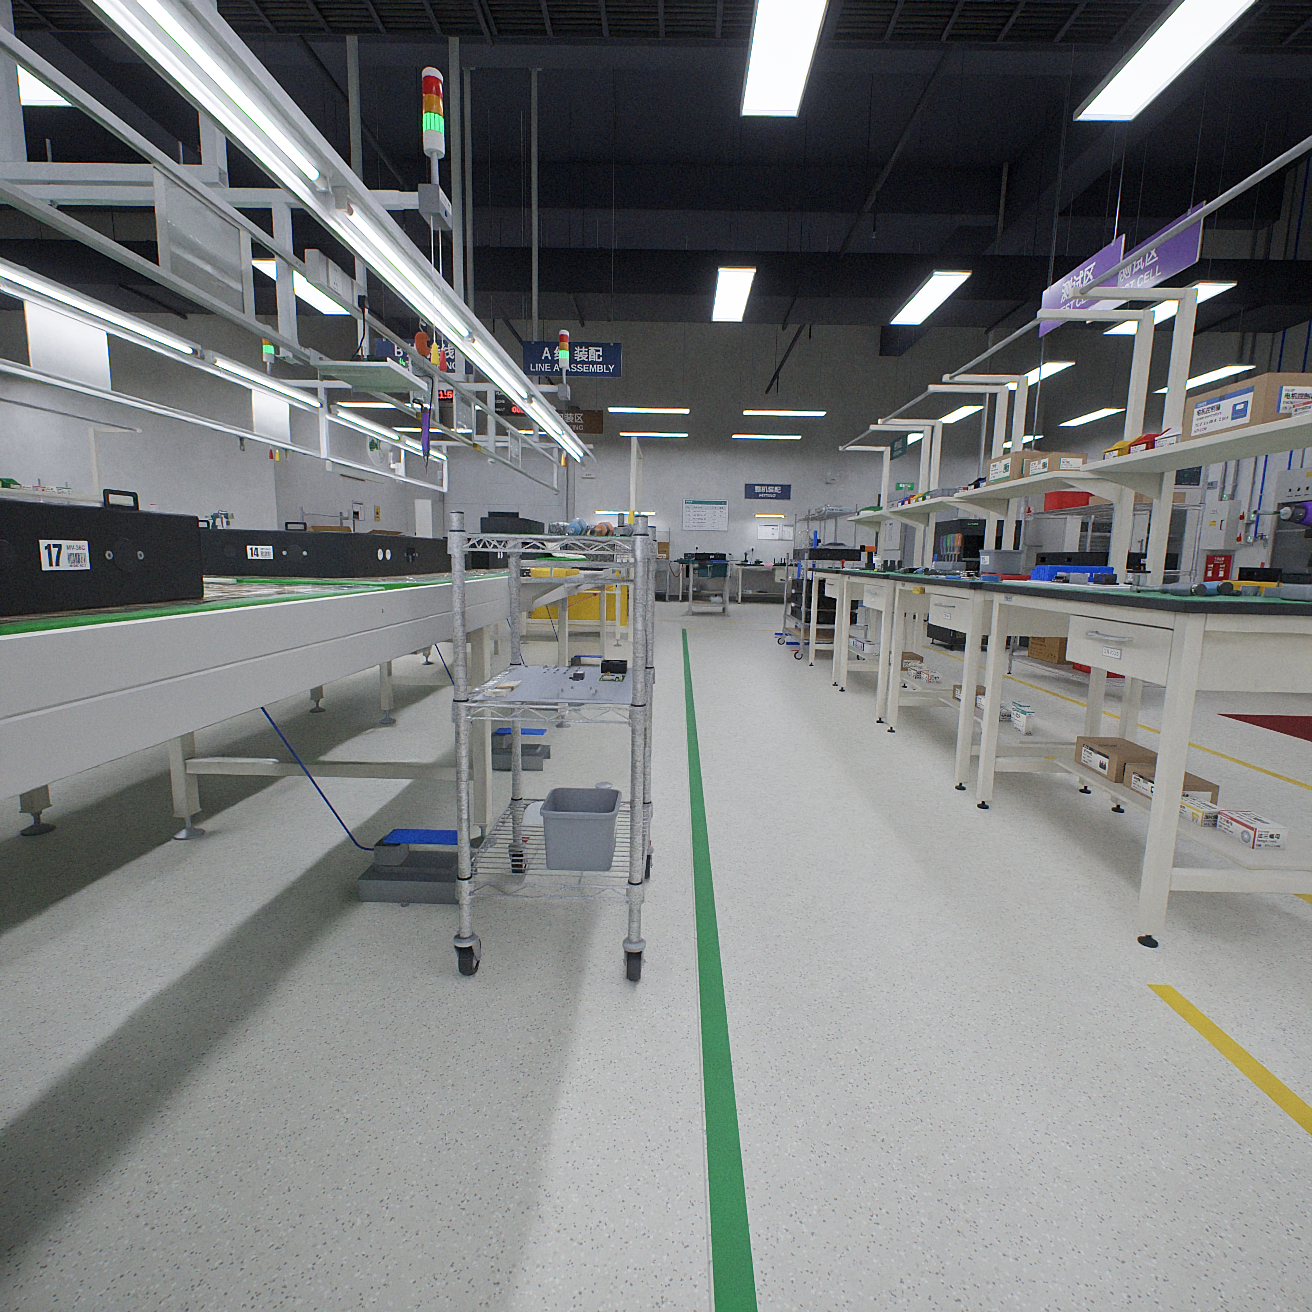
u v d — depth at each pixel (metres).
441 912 1.714
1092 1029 1.336
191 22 1.317
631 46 5.670
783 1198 0.968
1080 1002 1.417
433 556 2.021
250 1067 1.190
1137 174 8.191
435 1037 1.273
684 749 3.208
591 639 5.389
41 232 8.996
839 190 8.270
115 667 0.649
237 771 2.083
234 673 0.824
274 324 9.305
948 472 13.682
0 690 0.539
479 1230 0.913
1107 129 6.279
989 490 3.071
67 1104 1.103
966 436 13.578
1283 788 2.834
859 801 2.569
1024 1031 1.325
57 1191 0.954
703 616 10.376
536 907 1.748
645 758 1.838
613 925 1.671
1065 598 1.938
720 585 14.076
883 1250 0.898
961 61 5.751
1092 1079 1.206
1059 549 6.800
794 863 2.034
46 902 1.719
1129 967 1.545
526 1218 0.931
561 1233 0.911
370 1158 1.017
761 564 13.254
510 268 7.463
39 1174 0.979
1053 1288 0.856
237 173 7.679
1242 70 5.782
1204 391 9.357
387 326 12.273
